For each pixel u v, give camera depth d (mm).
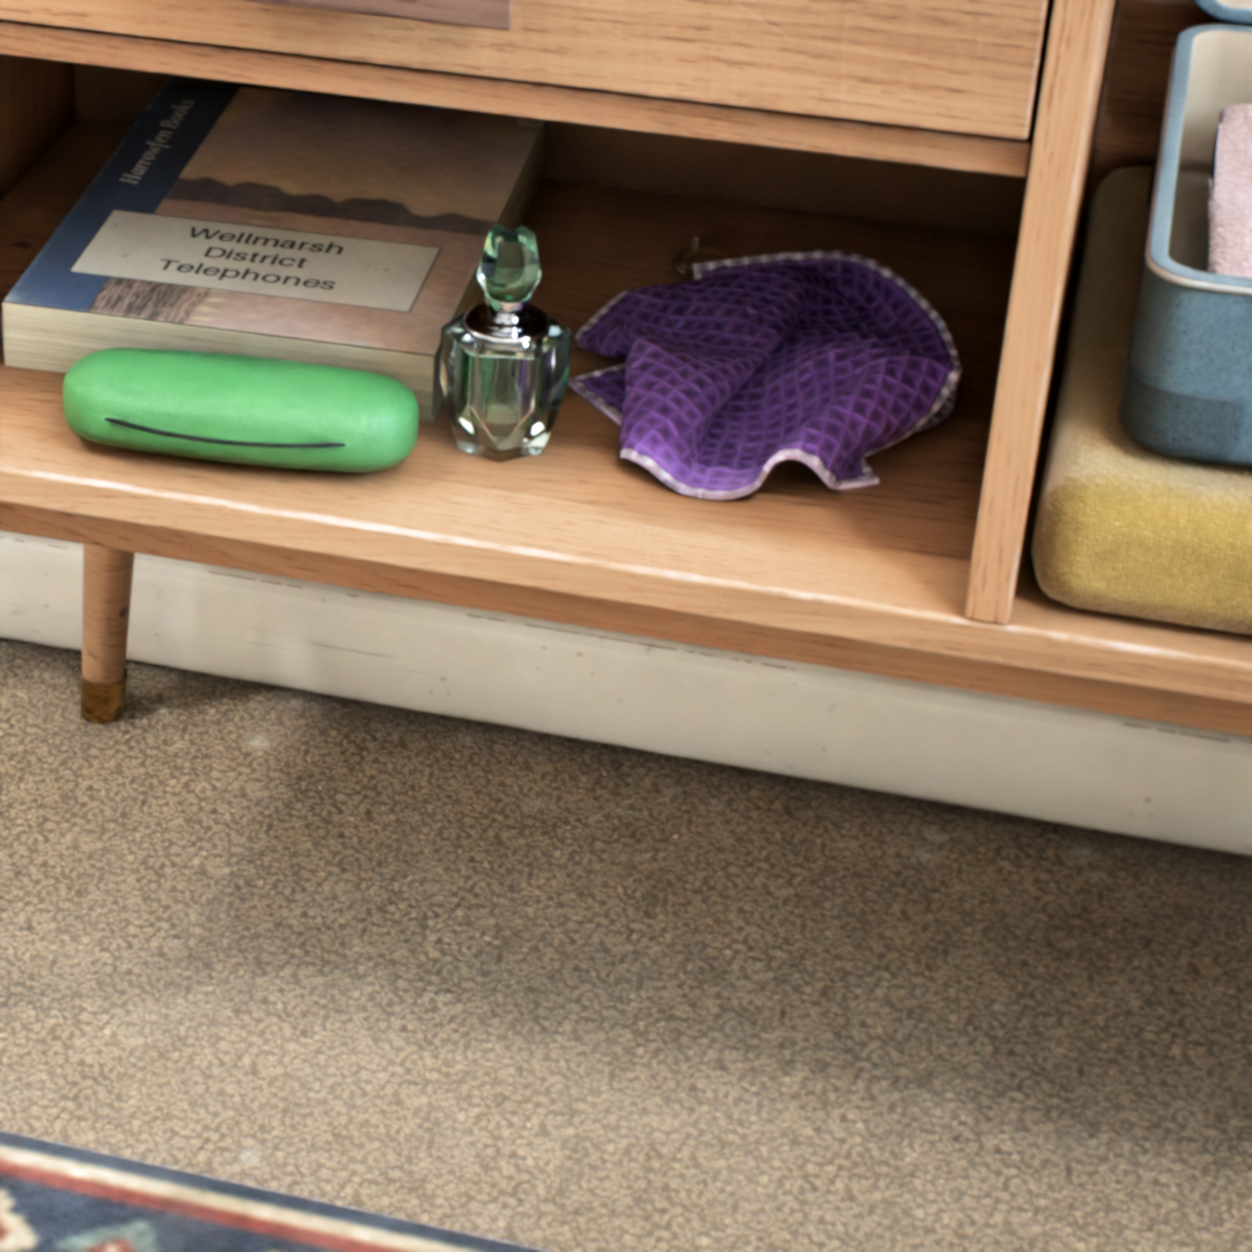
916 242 1556
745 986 1629
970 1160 1515
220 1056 1585
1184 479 1233
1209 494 1225
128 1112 1549
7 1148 1520
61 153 1657
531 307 1364
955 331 1474
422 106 1623
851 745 1759
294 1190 1501
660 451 1353
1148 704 1295
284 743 1821
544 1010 1613
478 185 1539
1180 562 1226
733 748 1785
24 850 1734
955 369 1361
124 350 1389
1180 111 1330
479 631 1800
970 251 1547
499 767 1798
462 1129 1537
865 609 1271
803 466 1366
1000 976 1634
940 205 1564
